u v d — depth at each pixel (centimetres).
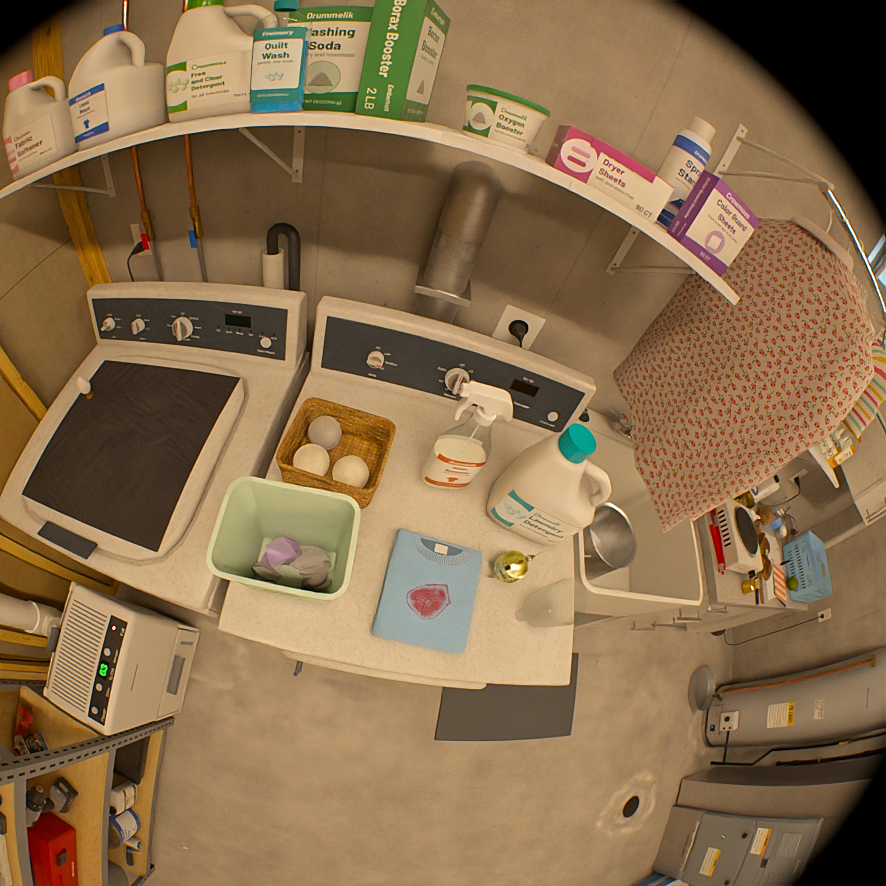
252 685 122.8
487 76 28.4
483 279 71.9
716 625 124.4
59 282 64.1
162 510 58.1
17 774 25.2
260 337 73.5
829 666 53.0
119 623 72.1
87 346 88.9
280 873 81.2
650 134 26.1
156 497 59.0
